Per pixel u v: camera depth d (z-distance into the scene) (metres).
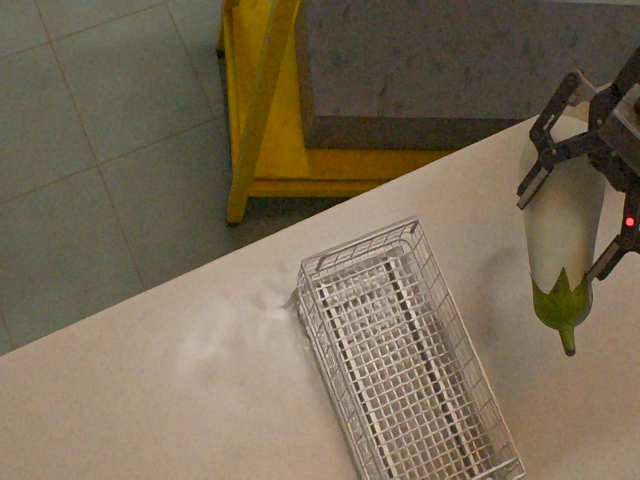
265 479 0.885
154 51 2.055
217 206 1.959
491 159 1.052
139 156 1.964
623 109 0.726
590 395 0.977
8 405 0.863
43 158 1.922
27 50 1.998
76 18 2.047
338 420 0.917
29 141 1.929
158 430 0.881
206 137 2.008
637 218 0.819
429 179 1.028
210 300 0.934
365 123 1.818
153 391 0.893
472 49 1.899
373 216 1.000
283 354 0.930
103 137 1.963
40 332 1.801
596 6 1.999
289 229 0.977
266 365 0.922
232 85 1.905
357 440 0.894
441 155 1.923
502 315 0.989
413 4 1.910
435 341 0.965
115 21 2.062
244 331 0.930
